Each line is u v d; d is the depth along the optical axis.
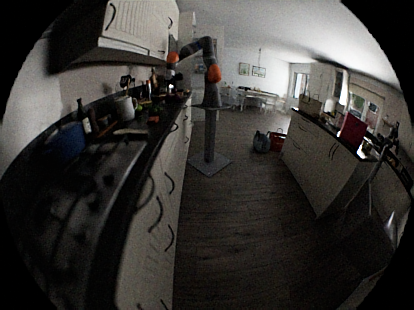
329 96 2.288
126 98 0.689
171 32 1.053
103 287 0.104
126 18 0.284
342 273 0.435
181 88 1.942
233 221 1.192
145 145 0.497
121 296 0.143
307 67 3.176
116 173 0.349
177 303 0.552
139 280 0.252
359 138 0.620
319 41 1.077
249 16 1.208
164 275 0.488
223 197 1.435
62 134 0.262
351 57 0.753
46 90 0.199
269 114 4.517
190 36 1.391
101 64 0.577
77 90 0.443
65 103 0.376
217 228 1.132
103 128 0.687
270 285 0.645
